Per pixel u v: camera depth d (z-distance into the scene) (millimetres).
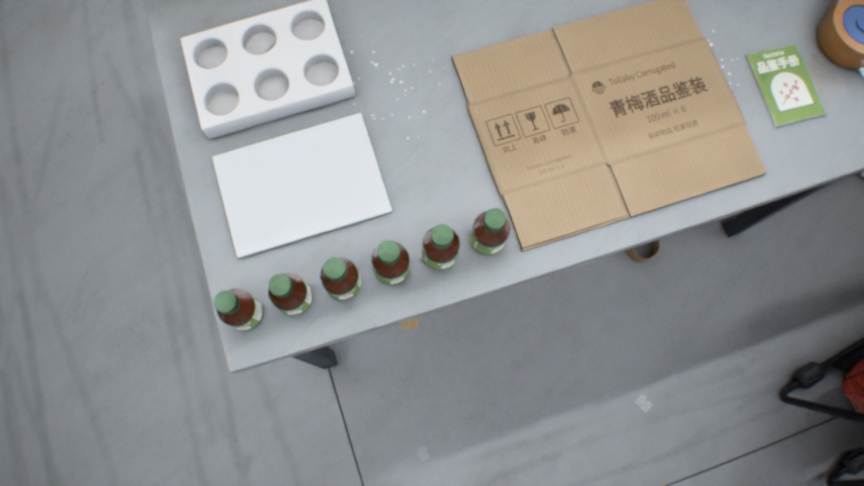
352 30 1021
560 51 1012
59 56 1895
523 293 1732
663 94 991
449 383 1674
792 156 977
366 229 943
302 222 935
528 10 1033
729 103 989
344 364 1684
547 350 1696
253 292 920
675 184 956
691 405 1663
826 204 1800
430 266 916
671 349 1698
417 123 984
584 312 1721
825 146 982
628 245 941
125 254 1749
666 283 1741
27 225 1766
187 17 1026
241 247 925
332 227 933
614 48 1010
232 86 964
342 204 942
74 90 1867
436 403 1662
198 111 947
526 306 1724
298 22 1010
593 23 1020
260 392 1664
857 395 1498
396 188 958
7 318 1703
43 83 1873
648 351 1697
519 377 1679
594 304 1726
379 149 973
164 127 1840
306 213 938
